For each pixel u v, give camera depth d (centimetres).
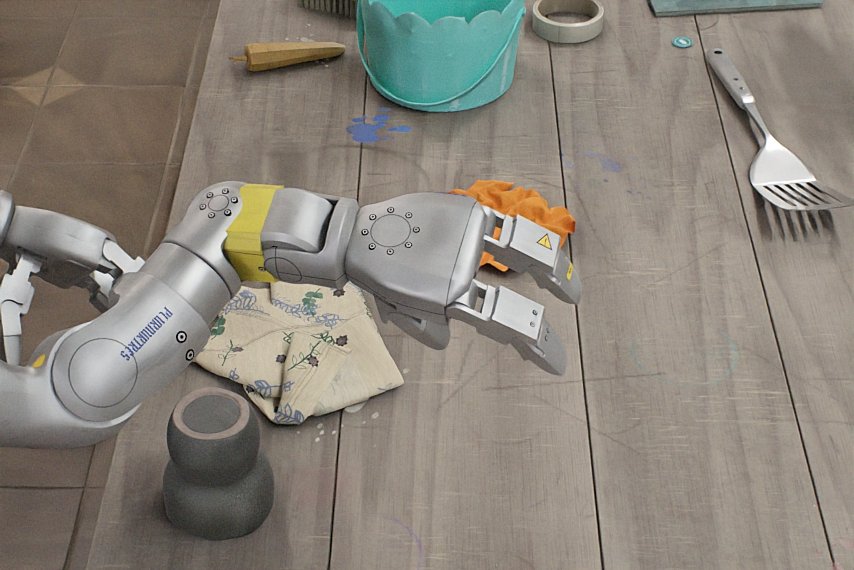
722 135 172.2
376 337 141.8
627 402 138.4
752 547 125.0
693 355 143.3
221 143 171.2
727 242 156.8
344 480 130.9
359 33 177.9
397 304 100.8
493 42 171.7
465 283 99.2
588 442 134.5
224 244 102.6
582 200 162.6
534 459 132.8
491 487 130.3
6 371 95.2
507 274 152.8
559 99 178.1
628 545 125.2
